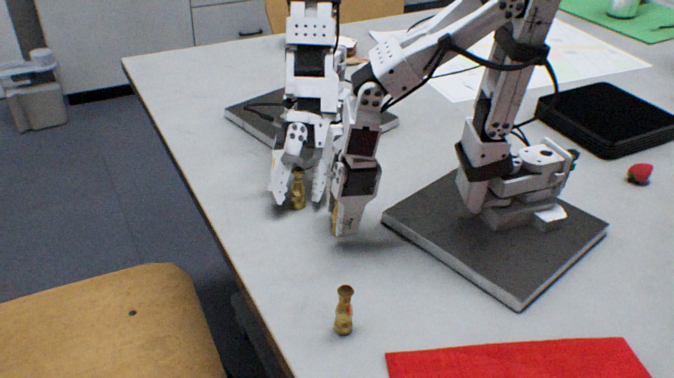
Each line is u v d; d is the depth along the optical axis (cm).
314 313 52.3
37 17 245.7
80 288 91.9
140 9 220.2
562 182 59.7
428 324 51.7
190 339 85.0
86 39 216.9
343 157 54.7
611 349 49.0
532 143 78.2
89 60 221.6
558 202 64.9
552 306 54.0
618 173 72.9
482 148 53.6
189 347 83.7
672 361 49.3
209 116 81.4
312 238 60.7
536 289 53.8
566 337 51.0
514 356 48.3
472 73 96.2
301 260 57.9
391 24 114.1
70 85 223.4
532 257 57.2
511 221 60.2
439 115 83.9
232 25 241.4
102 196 185.6
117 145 210.8
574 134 78.5
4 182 190.0
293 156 60.9
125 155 205.5
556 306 54.0
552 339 50.8
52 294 90.7
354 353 48.8
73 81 223.1
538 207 60.6
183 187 191.0
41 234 169.7
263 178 69.4
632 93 91.9
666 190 70.2
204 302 150.1
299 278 55.8
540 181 59.1
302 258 58.2
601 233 61.4
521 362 48.0
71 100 232.8
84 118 226.0
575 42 109.1
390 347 49.5
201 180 68.6
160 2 222.3
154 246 167.0
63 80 221.1
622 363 48.1
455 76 95.0
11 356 81.1
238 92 87.7
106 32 218.9
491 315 52.8
